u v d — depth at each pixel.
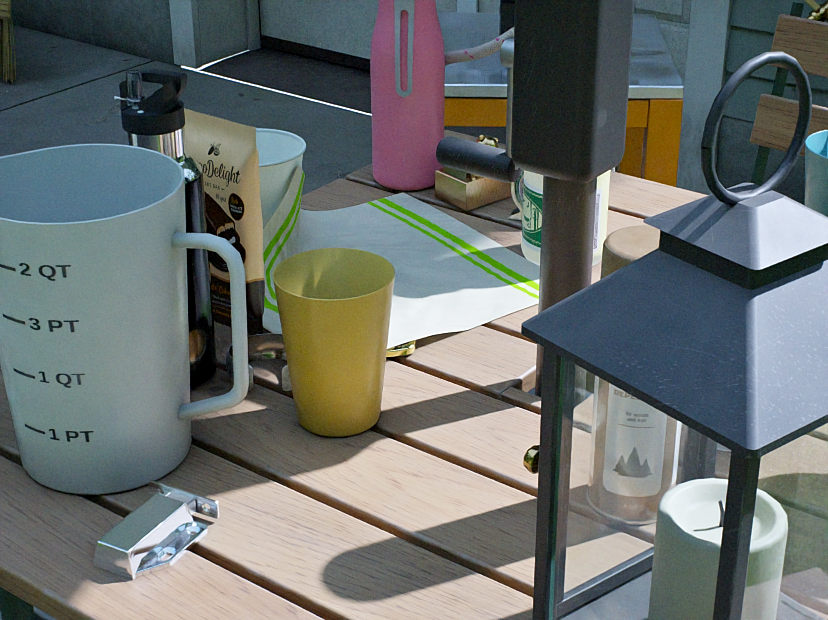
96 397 0.920
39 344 0.902
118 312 0.896
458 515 0.937
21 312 0.895
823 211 1.211
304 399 1.011
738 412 0.636
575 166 0.975
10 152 3.612
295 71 4.164
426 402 1.065
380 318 0.985
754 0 3.082
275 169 1.197
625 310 0.696
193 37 4.156
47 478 0.959
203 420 1.044
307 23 4.224
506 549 0.904
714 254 0.673
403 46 1.360
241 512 0.941
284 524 0.929
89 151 0.979
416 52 1.363
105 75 4.168
